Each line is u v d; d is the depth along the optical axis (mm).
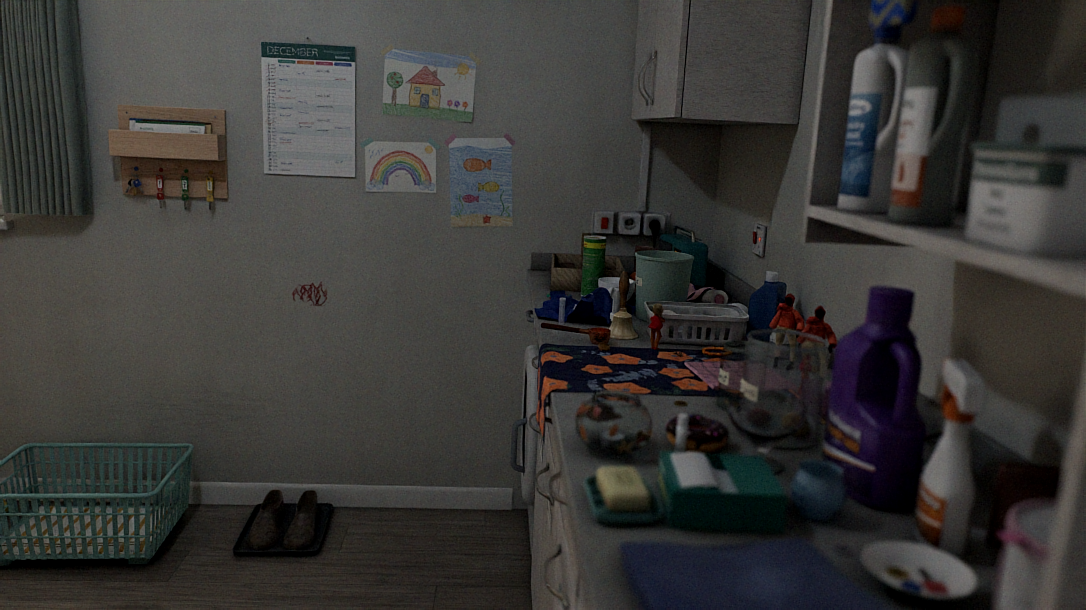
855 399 1131
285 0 2655
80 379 2879
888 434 1083
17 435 2908
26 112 2617
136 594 2409
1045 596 682
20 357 2851
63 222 2763
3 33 2561
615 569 927
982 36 1271
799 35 2046
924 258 1456
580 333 2000
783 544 938
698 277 2578
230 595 2427
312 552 2663
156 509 2522
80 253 2788
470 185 2810
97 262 2797
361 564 2632
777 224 2226
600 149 2810
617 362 1758
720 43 2039
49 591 2403
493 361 2947
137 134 2632
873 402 1127
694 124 2810
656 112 2310
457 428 2993
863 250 1699
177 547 2680
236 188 2771
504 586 2546
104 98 2688
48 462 2817
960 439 982
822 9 1964
